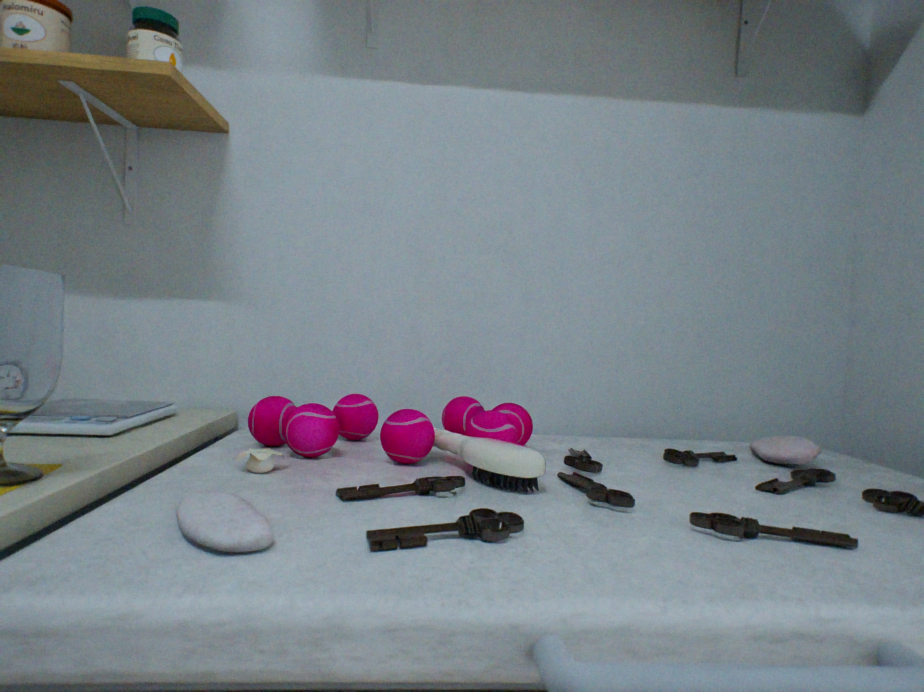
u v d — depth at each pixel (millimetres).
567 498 610
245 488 593
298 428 713
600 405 1067
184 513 470
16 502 479
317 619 359
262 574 395
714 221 1070
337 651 359
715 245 1071
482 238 1041
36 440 707
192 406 1016
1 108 938
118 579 380
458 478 607
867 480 761
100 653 349
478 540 476
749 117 1068
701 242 1069
